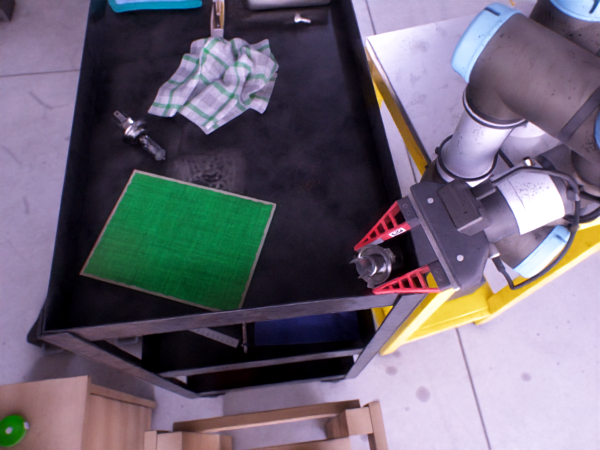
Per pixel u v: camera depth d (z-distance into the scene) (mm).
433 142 643
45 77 1740
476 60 354
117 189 594
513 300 1064
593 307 1334
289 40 724
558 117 332
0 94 1699
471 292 1173
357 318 829
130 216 572
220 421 758
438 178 519
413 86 692
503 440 1169
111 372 1241
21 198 1492
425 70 708
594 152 329
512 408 1205
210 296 524
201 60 649
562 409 1205
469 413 1199
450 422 1188
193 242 556
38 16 1899
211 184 598
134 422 1029
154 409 1198
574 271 1386
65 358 1257
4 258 1394
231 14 751
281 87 678
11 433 755
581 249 801
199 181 600
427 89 689
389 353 1269
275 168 610
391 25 1887
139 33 729
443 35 744
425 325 1156
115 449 907
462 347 1281
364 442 1165
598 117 316
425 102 677
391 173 561
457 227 370
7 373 1238
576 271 1386
